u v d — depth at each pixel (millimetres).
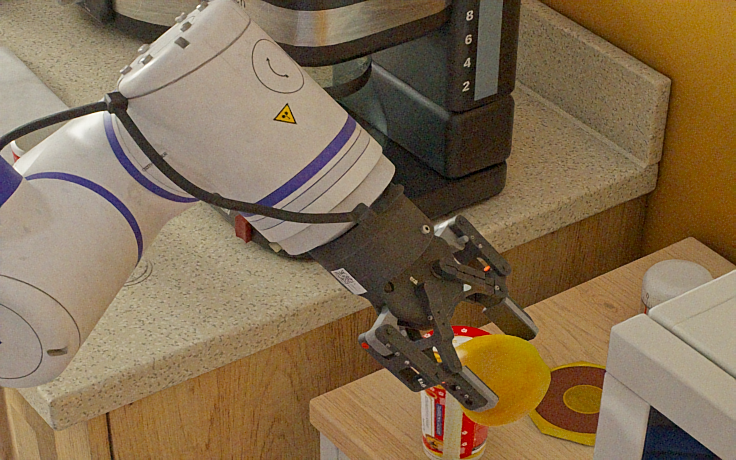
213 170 1206
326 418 1541
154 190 1233
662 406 1198
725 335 1202
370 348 1236
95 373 1499
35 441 1673
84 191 1203
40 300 1126
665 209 1790
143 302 1577
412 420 1535
